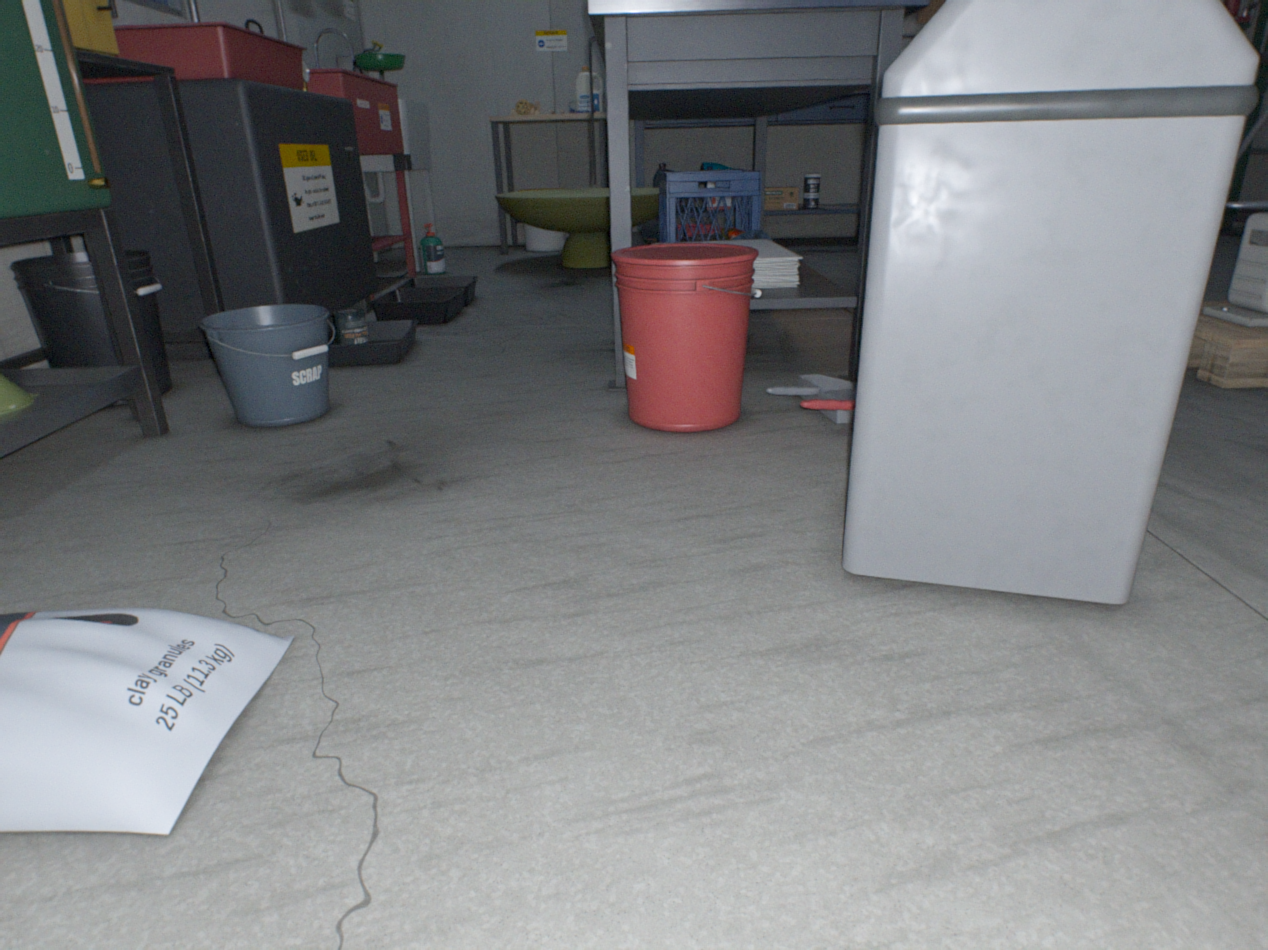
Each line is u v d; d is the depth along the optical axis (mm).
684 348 1667
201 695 853
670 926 636
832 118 4579
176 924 647
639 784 781
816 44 1795
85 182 1565
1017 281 923
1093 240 885
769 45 1796
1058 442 976
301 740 852
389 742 846
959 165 896
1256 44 4814
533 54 5040
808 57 1816
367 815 752
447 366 2362
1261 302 2082
